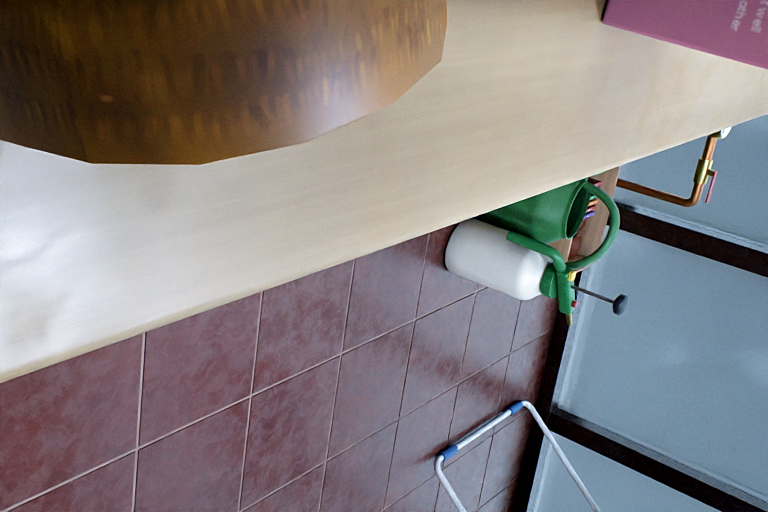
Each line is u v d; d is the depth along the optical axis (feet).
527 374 9.149
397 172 0.689
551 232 7.007
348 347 6.455
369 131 0.645
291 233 0.615
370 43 0.314
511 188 0.840
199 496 5.695
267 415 5.970
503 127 0.792
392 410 7.244
